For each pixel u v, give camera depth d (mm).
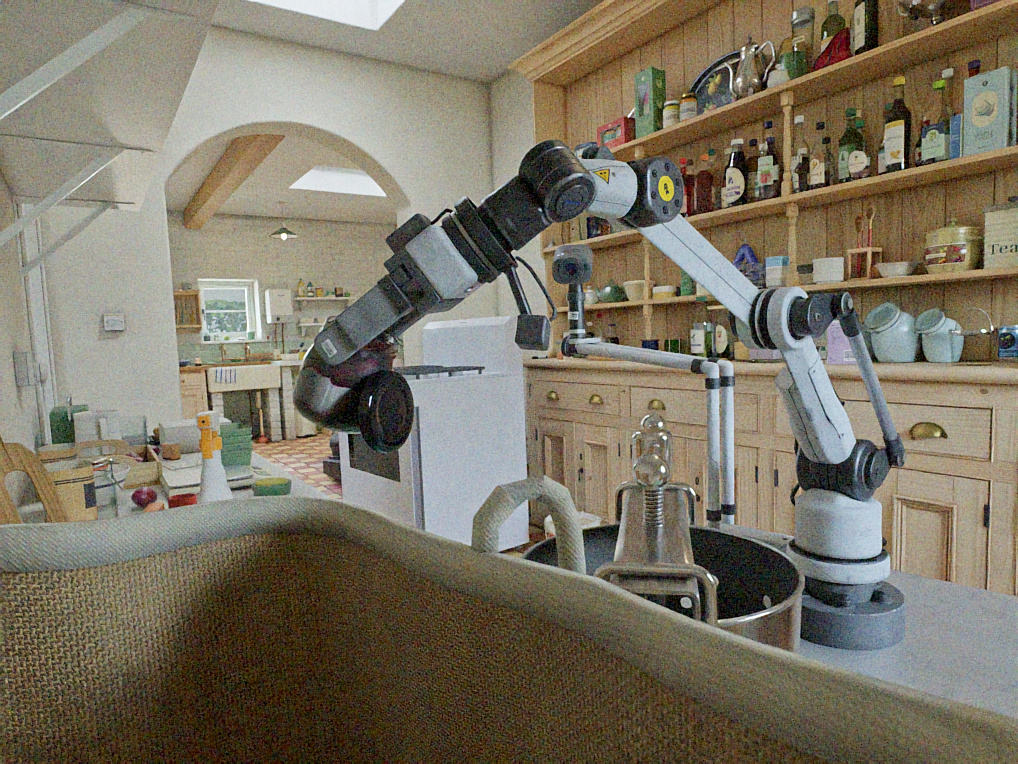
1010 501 1756
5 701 196
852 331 703
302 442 7092
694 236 628
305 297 7610
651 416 448
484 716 194
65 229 3067
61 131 1377
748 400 2439
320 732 256
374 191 6666
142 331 3270
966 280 2059
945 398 1871
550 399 3485
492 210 487
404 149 4011
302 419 7388
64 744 200
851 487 778
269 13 3276
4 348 1393
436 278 475
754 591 422
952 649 759
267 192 6318
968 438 1830
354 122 3825
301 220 7733
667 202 542
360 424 498
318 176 6337
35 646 196
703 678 116
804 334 676
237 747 243
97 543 198
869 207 2239
